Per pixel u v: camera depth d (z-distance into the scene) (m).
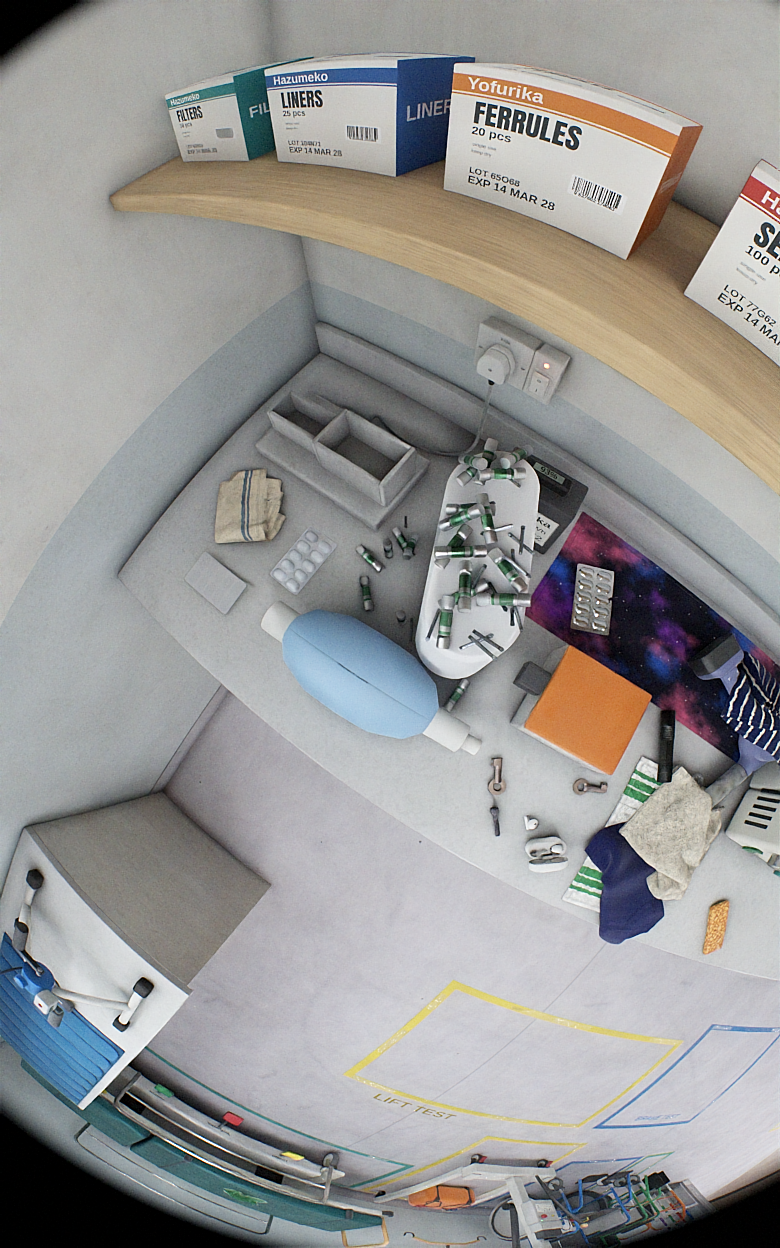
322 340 0.751
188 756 1.374
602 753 0.534
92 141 0.151
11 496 0.369
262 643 0.634
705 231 0.224
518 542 0.444
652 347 0.168
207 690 1.288
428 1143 0.787
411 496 0.714
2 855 0.517
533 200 0.184
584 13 0.088
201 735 1.401
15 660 0.483
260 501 0.680
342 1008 1.114
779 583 0.560
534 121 0.131
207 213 0.221
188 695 1.179
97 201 0.225
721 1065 0.914
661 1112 0.802
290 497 0.702
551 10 0.095
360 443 0.696
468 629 0.431
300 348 0.749
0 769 0.495
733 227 0.129
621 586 0.692
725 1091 0.792
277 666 0.627
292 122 0.178
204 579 0.648
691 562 0.655
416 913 1.273
